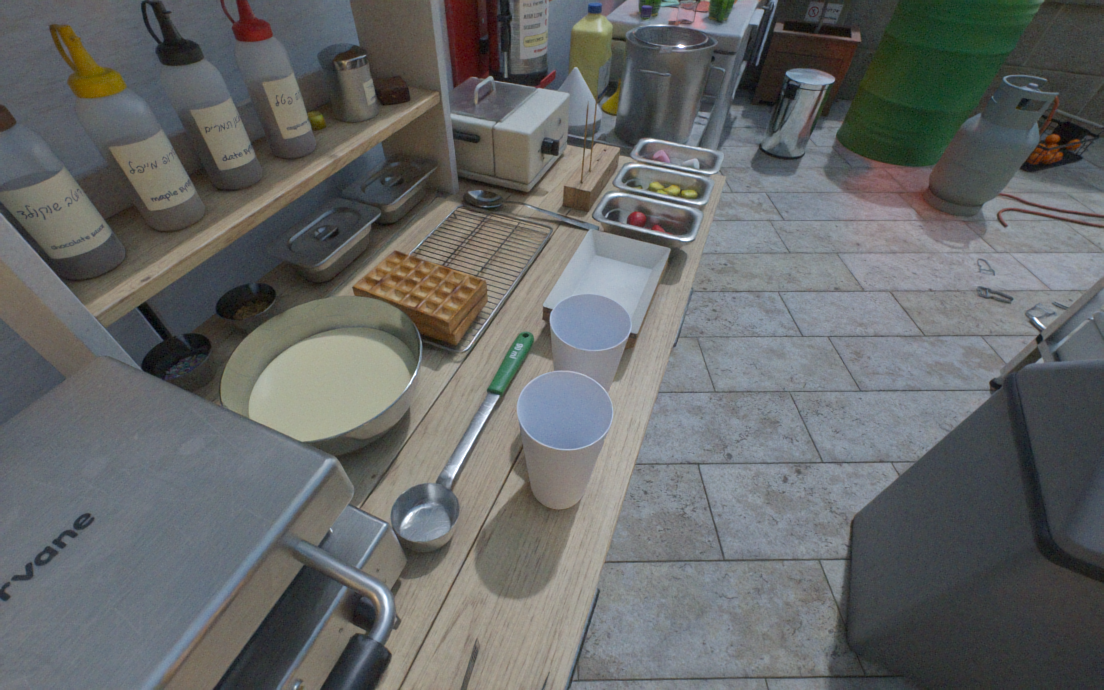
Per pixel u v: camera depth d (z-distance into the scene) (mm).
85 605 262
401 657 434
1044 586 726
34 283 398
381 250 853
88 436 334
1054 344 1480
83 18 552
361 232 804
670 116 1460
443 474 526
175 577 272
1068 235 2309
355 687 258
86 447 328
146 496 305
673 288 789
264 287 727
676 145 1007
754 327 1861
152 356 632
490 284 792
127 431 337
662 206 847
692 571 1244
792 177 2676
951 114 2568
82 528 290
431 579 479
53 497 304
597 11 1630
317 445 486
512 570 486
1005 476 819
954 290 2023
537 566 489
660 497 1382
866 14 3117
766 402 1616
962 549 856
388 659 274
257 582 285
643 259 779
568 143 1556
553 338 519
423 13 761
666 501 1373
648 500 1375
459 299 672
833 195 2546
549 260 837
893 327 1867
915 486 1082
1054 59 2918
